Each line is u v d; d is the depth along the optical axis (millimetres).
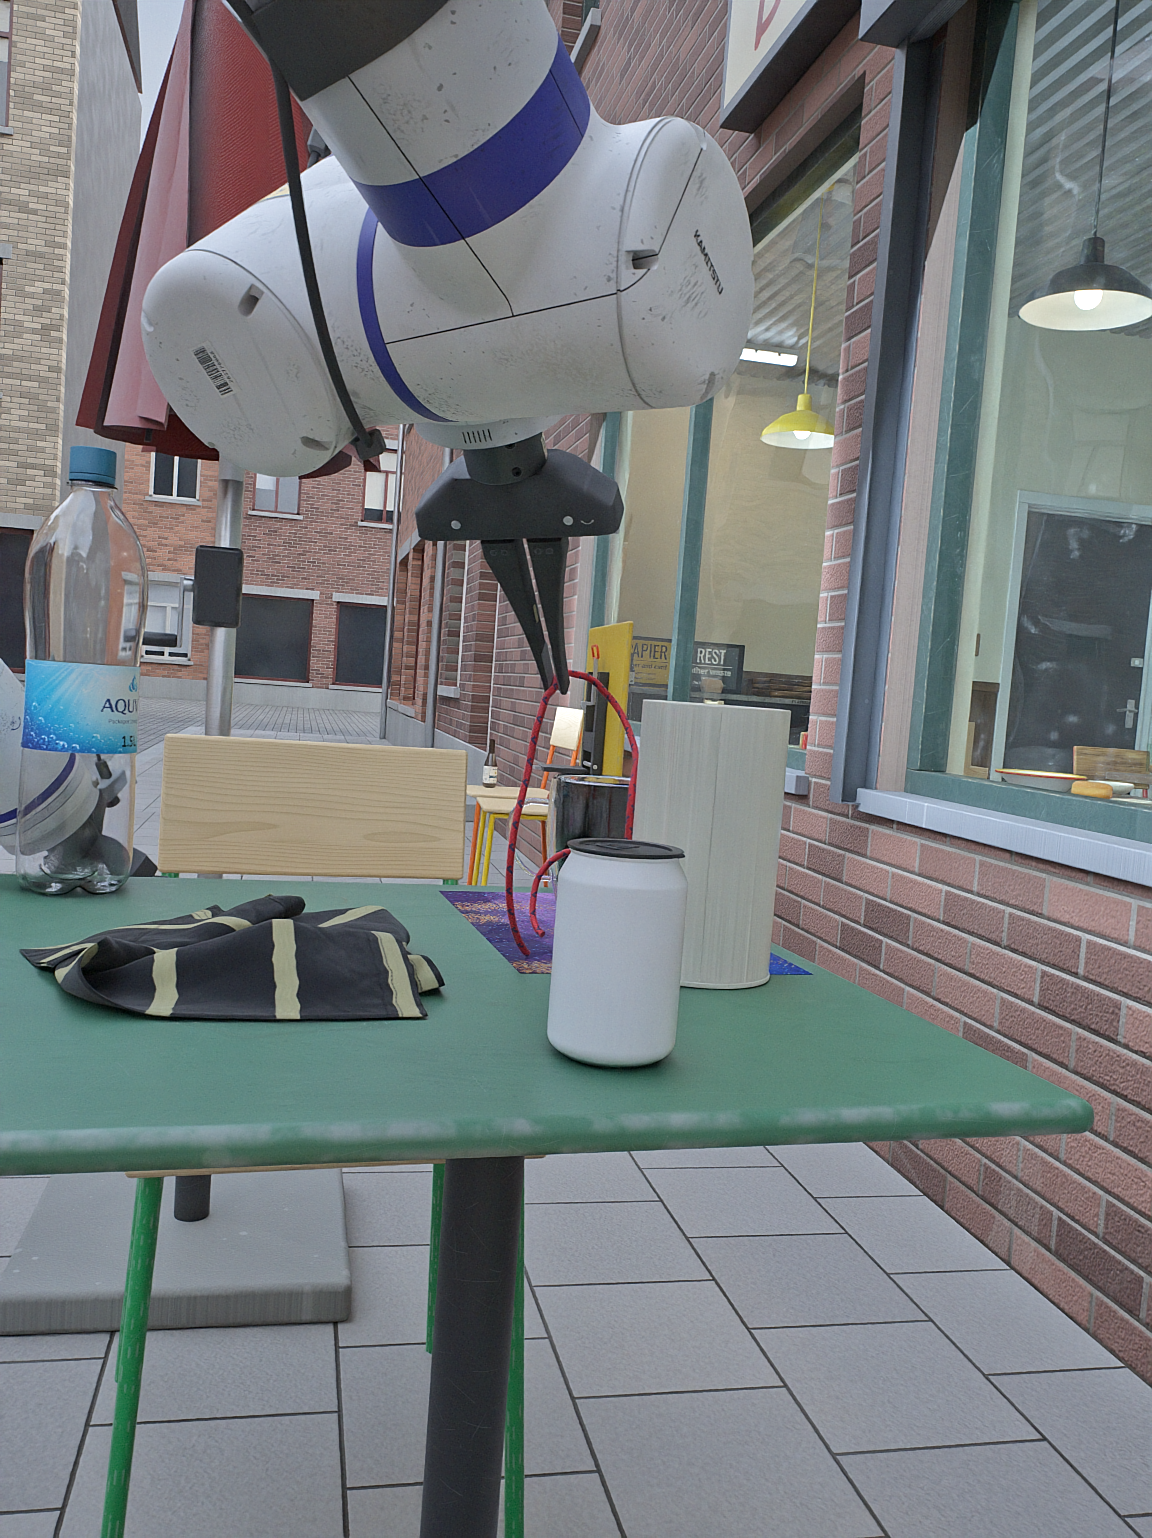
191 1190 1906
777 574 7843
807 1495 1455
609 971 598
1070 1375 1767
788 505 7821
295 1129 504
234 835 1523
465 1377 825
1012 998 2136
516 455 700
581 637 5765
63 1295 1673
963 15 2568
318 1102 533
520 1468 1263
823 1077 623
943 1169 2323
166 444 1961
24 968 718
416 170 402
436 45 371
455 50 375
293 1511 1362
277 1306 1735
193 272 488
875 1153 2589
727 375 476
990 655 6319
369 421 535
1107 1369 1791
